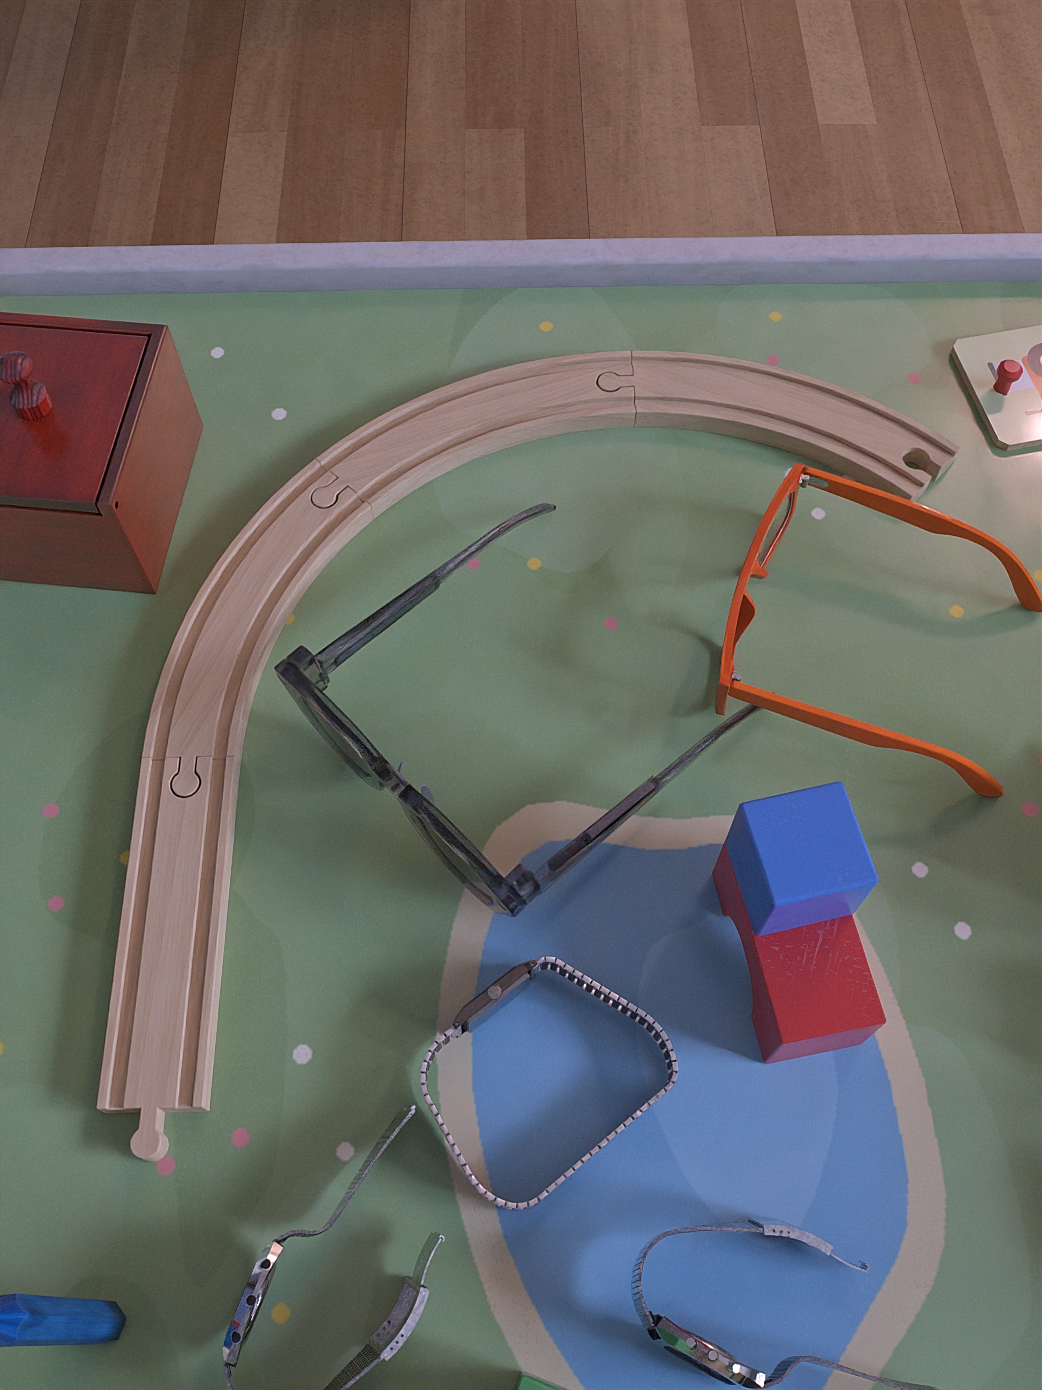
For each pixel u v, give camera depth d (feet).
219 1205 1.531
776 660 1.876
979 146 4.563
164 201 4.434
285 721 1.830
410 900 1.707
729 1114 1.580
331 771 1.794
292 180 4.481
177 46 4.817
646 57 4.786
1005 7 4.926
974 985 1.654
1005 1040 1.622
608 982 1.656
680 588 1.934
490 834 1.751
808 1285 1.491
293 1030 1.628
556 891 1.713
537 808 1.768
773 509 1.844
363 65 4.765
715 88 4.705
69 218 4.396
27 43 4.827
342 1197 1.519
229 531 1.982
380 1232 1.518
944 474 2.033
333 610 1.916
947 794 1.778
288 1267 1.500
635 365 2.098
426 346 2.156
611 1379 1.446
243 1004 1.643
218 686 1.812
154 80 4.728
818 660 1.876
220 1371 1.450
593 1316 1.476
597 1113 1.581
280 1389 1.441
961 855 1.737
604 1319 1.474
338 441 2.063
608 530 1.983
